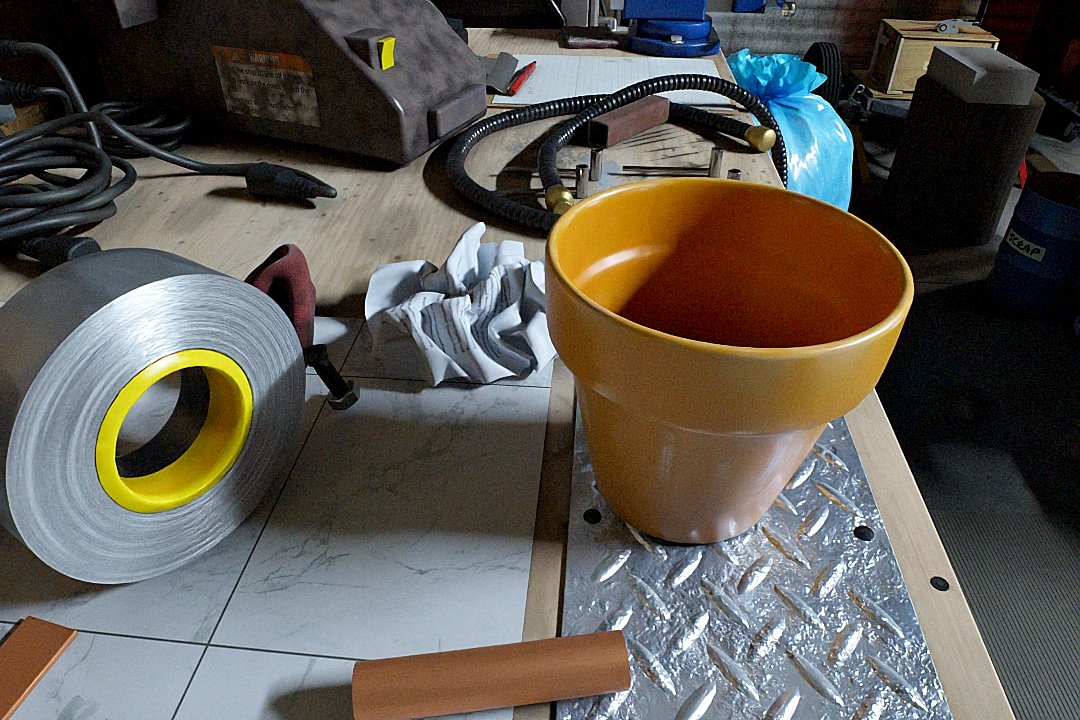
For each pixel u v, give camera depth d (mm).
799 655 285
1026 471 1544
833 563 320
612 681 260
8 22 739
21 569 317
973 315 2032
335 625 297
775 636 291
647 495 306
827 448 379
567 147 724
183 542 311
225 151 722
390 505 349
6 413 234
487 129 735
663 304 361
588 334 255
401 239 568
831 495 352
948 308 2061
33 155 624
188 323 277
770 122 815
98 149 615
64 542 261
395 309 438
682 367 236
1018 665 1182
